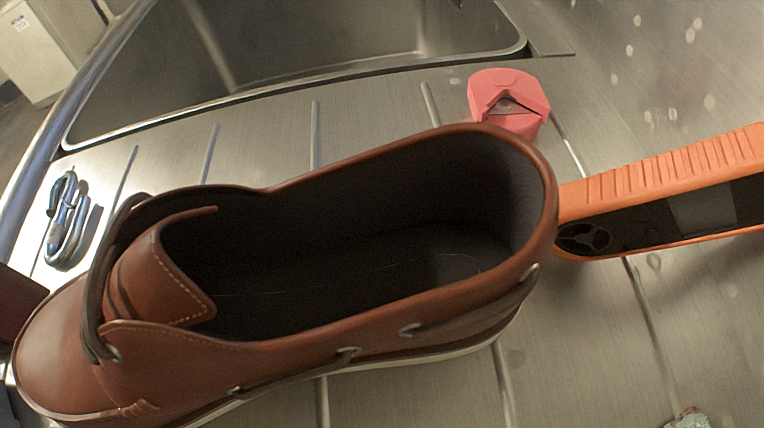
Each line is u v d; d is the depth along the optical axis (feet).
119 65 1.394
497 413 0.477
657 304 0.515
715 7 0.394
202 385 0.346
